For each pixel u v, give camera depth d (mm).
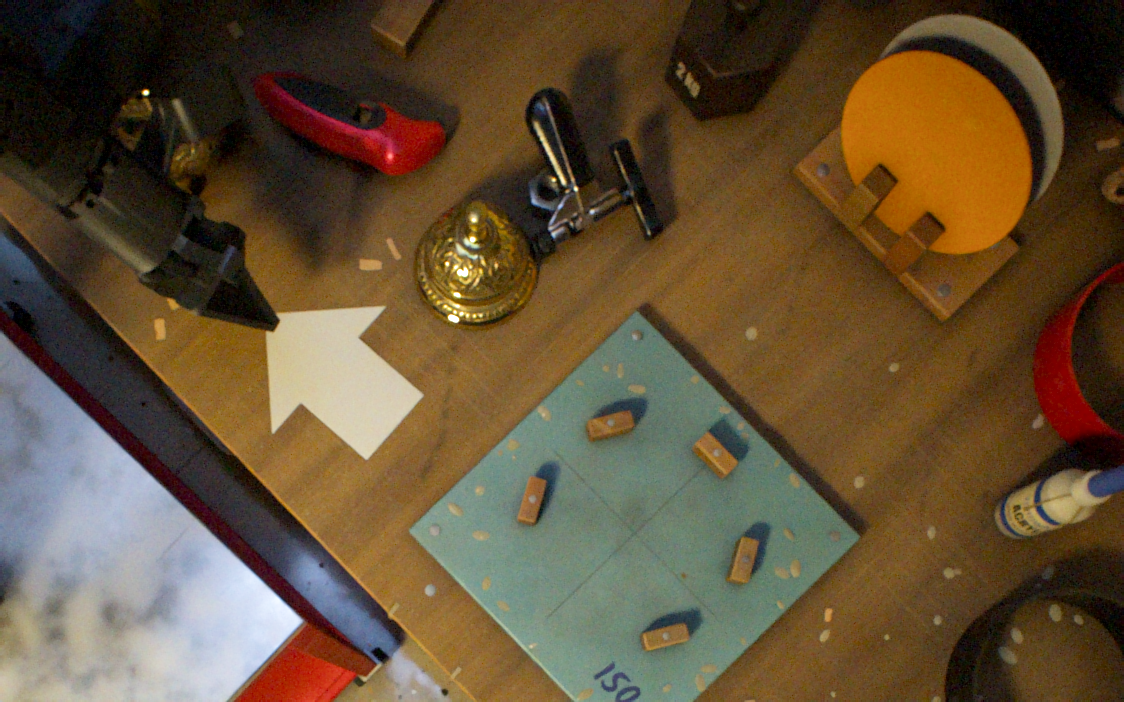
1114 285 724
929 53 579
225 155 727
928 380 721
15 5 472
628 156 687
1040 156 608
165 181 560
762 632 702
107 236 553
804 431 720
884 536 717
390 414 719
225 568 769
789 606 703
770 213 725
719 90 692
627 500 706
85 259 724
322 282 723
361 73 729
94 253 724
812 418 720
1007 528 705
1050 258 724
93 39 484
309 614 1312
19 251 1537
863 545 717
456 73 729
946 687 710
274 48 730
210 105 546
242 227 725
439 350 721
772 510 705
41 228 724
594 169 727
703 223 725
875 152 668
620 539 704
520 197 726
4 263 1536
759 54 677
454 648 714
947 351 722
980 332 722
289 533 1521
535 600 703
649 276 724
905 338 722
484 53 730
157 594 768
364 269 723
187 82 549
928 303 717
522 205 725
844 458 719
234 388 720
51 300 1534
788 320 723
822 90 729
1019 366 721
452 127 728
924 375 721
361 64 729
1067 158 727
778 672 713
